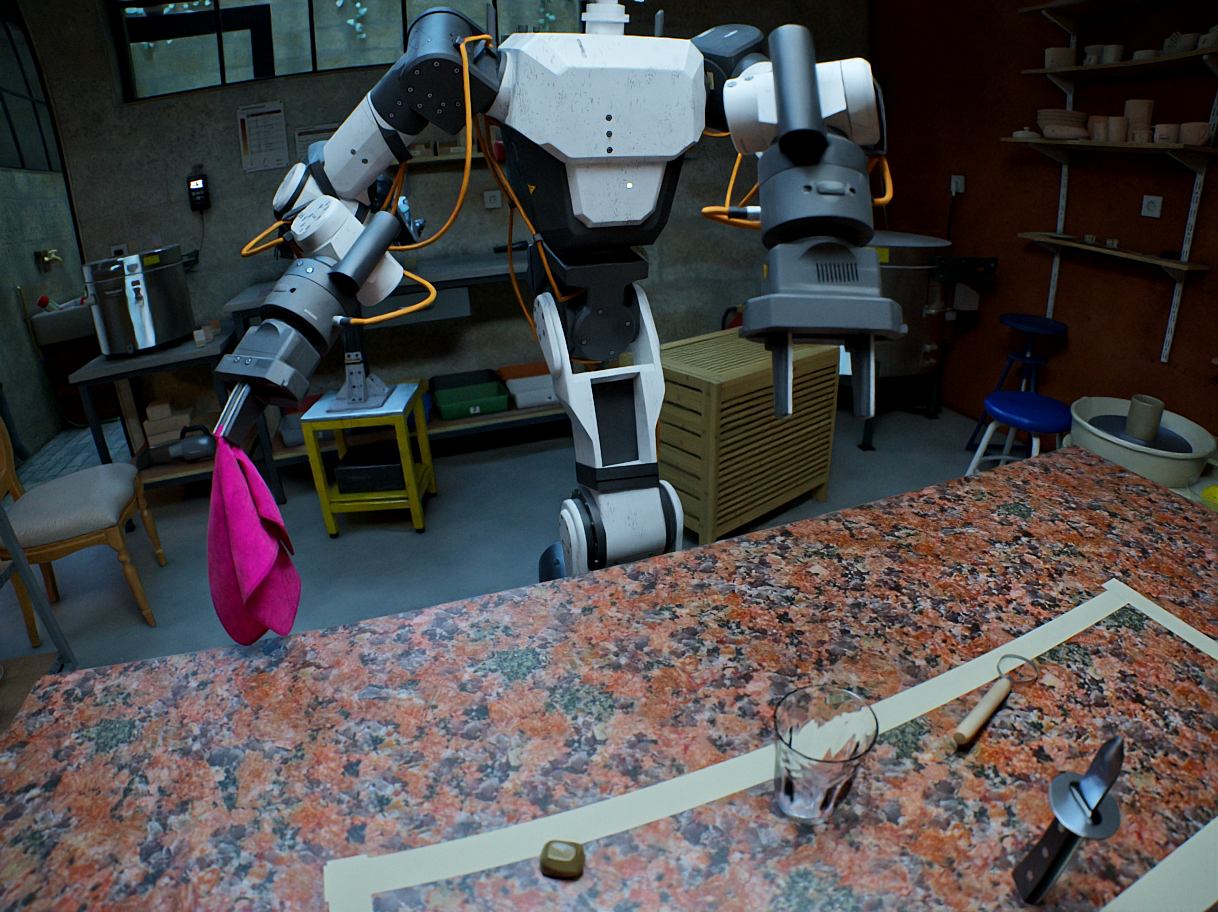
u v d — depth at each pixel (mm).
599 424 1040
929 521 867
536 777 514
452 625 705
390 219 668
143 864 402
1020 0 2223
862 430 3044
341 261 639
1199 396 1934
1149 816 403
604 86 744
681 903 402
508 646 671
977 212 2824
